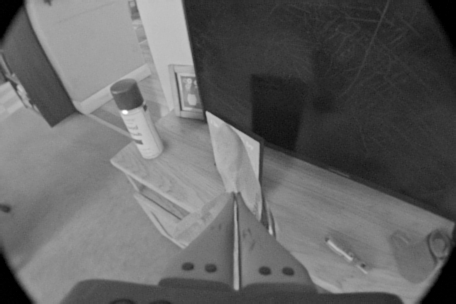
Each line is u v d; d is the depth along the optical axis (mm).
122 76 2028
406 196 372
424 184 334
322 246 396
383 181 384
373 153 362
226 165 213
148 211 760
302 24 300
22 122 1901
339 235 407
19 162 1484
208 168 558
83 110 1809
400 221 408
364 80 299
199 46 440
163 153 612
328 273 360
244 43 376
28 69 1453
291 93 386
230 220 121
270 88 406
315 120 393
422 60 236
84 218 1111
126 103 472
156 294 57
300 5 285
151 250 969
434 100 254
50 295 822
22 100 2032
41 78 1562
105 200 1186
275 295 59
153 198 698
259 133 502
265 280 68
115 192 1221
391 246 376
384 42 253
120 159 610
